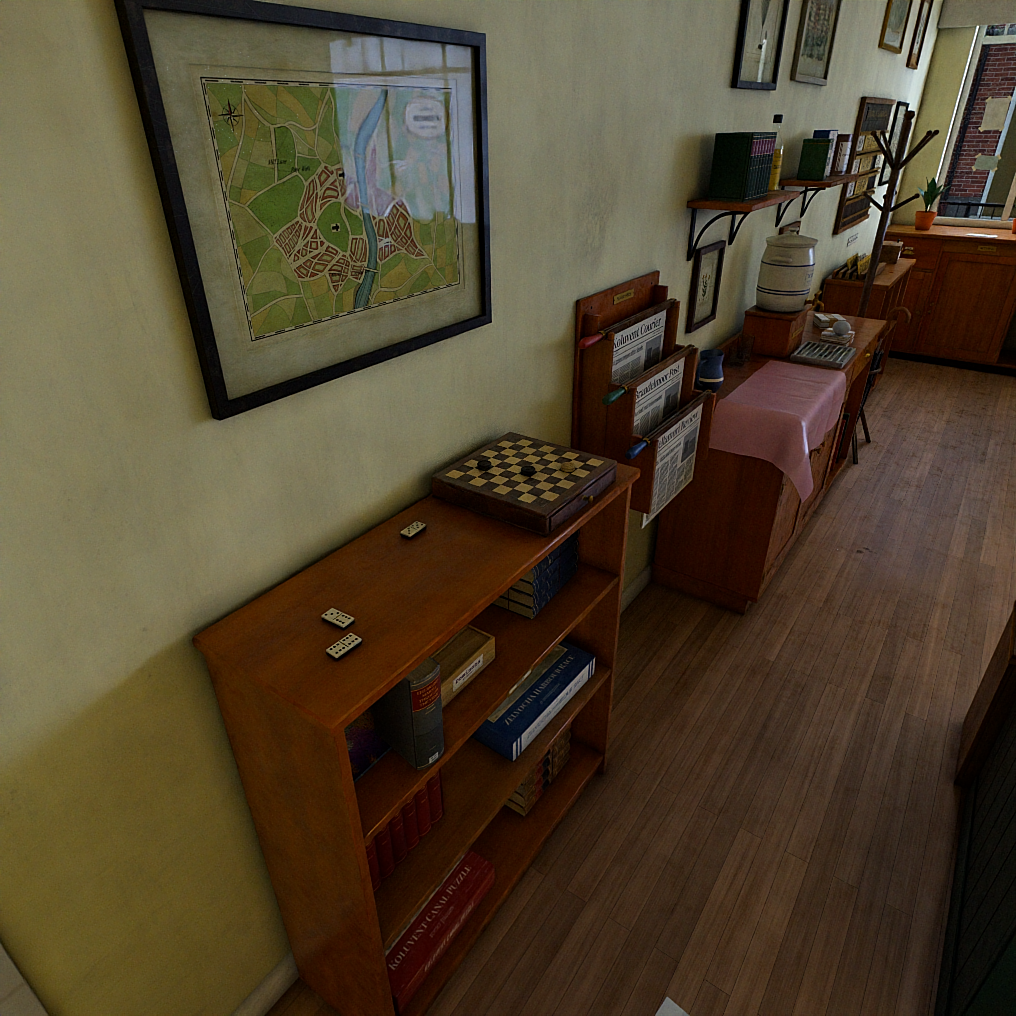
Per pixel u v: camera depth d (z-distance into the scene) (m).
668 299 2.211
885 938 1.709
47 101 0.776
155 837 1.193
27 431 0.852
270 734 1.115
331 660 1.061
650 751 2.220
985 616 2.808
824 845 1.929
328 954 1.427
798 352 2.989
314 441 1.240
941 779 2.118
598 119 1.708
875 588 2.980
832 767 2.160
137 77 0.832
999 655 2.055
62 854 1.054
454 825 1.501
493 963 1.665
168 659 1.114
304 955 1.536
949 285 5.370
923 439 4.354
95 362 0.895
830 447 3.294
